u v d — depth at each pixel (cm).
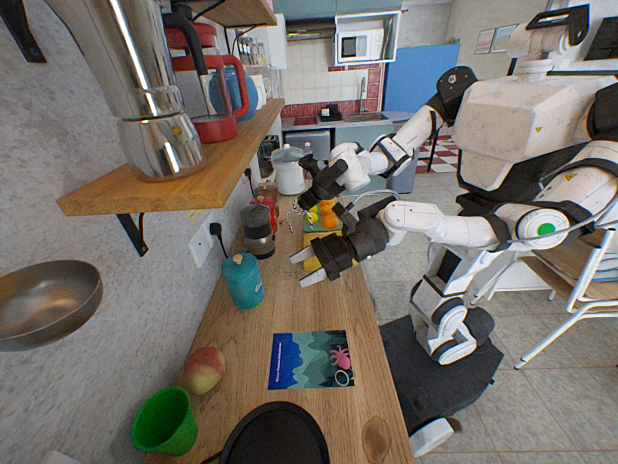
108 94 27.1
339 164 58.4
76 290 24.9
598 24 229.0
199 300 64.3
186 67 40.9
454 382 112.9
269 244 80.7
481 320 118.6
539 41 51.8
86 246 33.4
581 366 130.4
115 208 29.8
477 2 476.9
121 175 35.5
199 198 29.0
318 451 39.8
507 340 144.7
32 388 26.4
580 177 44.8
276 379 50.8
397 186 304.5
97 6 22.4
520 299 167.9
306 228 96.3
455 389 110.5
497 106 57.3
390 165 78.7
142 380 42.5
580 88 47.9
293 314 64.0
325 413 45.4
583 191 44.3
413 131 78.1
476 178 68.3
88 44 24.1
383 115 287.9
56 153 30.1
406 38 596.2
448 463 102.7
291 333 59.4
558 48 49.4
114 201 29.3
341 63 258.7
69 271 24.7
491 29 442.3
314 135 260.4
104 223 36.5
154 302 46.6
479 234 50.2
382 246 53.0
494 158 61.9
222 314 65.5
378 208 57.3
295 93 302.9
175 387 41.2
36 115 28.1
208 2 60.5
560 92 48.5
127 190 30.5
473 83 69.0
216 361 48.4
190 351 57.3
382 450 40.5
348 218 48.9
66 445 29.5
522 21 380.6
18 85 26.5
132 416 39.9
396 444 41.1
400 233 53.4
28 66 27.5
